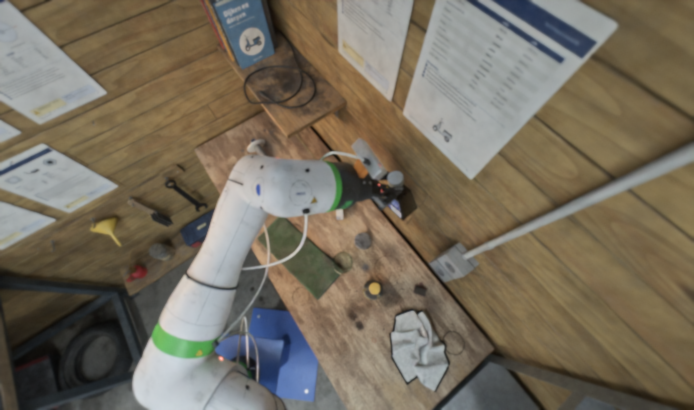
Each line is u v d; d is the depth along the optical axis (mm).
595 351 535
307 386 1604
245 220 519
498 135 431
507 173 469
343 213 1106
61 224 1156
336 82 828
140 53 857
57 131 881
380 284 900
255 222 534
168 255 1604
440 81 469
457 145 523
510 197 495
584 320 511
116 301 1658
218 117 1219
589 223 393
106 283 1663
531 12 302
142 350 1581
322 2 650
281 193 414
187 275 509
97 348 1719
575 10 271
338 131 1049
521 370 765
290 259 1031
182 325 484
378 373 884
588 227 398
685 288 335
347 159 1150
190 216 1656
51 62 740
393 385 870
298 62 908
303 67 898
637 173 291
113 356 1699
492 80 387
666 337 393
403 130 665
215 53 993
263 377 1014
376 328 936
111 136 998
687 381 409
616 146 312
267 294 1825
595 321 489
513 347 829
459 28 385
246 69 900
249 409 471
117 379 1324
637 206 329
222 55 1015
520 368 776
